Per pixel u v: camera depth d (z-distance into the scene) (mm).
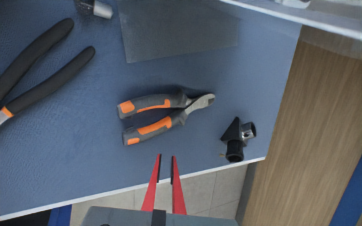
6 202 293
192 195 1352
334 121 906
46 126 280
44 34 233
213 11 326
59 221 571
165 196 1247
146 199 135
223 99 400
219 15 333
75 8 247
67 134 295
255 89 429
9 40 232
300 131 1063
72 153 309
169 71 330
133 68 303
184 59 334
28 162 286
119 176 360
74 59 255
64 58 260
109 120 315
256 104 447
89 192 345
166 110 353
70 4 244
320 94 956
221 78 380
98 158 330
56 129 287
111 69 290
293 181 1120
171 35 310
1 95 235
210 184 1391
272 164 1253
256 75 416
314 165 1003
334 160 915
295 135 1092
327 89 925
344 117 868
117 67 293
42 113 272
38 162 292
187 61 338
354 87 829
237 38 364
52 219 740
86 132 306
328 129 931
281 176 1194
